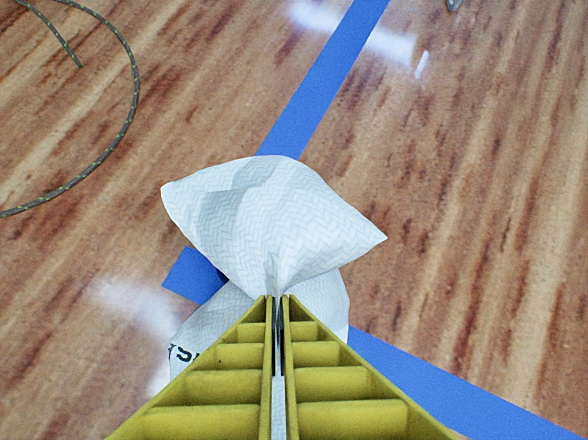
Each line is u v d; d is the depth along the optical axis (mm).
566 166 327
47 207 263
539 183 317
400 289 269
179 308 248
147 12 339
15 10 323
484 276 280
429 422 69
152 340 239
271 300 129
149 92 308
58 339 233
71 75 305
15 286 242
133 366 232
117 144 287
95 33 324
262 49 338
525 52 374
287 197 137
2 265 246
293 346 98
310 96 324
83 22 327
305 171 149
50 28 316
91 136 287
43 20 319
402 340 256
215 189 160
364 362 89
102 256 255
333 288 192
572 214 309
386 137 317
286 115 314
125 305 245
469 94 345
